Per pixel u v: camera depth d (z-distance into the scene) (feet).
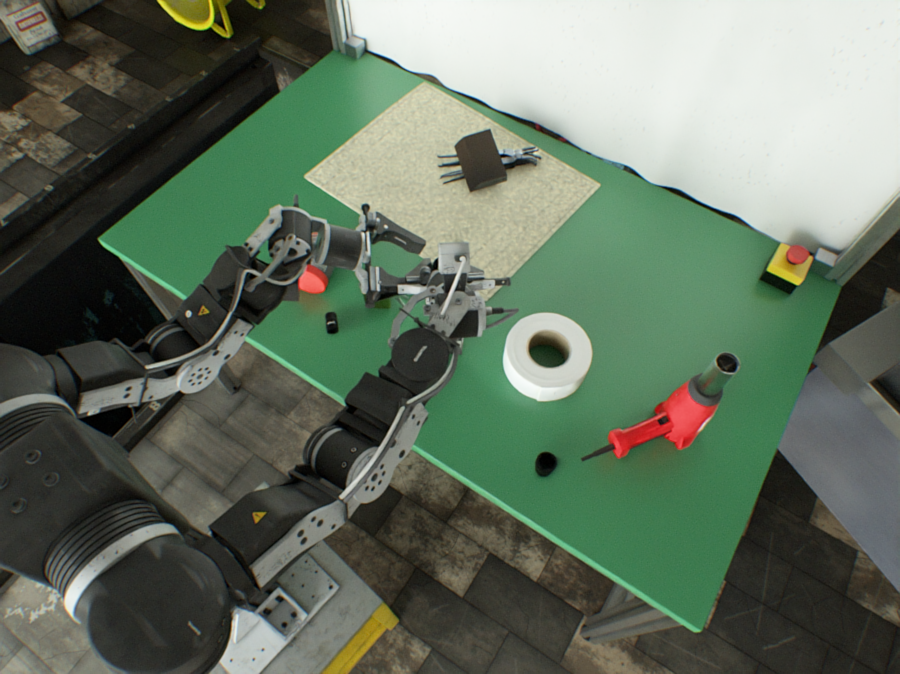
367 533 5.532
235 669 3.577
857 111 3.287
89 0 9.360
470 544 5.507
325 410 6.126
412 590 5.298
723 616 5.254
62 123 8.115
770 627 5.217
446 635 5.126
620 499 3.254
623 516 3.209
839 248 4.026
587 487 3.282
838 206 3.770
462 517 5.628
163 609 1.554
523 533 5.569
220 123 8.810
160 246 4.023
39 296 7.622
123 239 4.045
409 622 5.169
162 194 4.254
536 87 4.456
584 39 3.944
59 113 8.212
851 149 3.444
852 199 3.684
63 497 1.613
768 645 5.145
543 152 4.541
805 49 3.209
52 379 2.009
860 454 4.138
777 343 3.772
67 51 8.888
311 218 2.651
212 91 8.676
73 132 8.032
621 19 3.672
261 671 3.593
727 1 3.238
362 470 1.899
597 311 3.855
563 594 5.314
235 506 1.848
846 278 3.939
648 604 3.406
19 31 8.522
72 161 7.765
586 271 4.011
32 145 7.895
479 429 3.434
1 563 1.541
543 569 5.415
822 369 4.091
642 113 4.105
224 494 5.673
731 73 3.545
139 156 8.026
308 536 1.886
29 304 7.554
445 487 5.765
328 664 3.670
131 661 1.474
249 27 9.270
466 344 3.709
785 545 5.571
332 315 3.703
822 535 5.625
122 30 9.168
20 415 1.810
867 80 3.153
